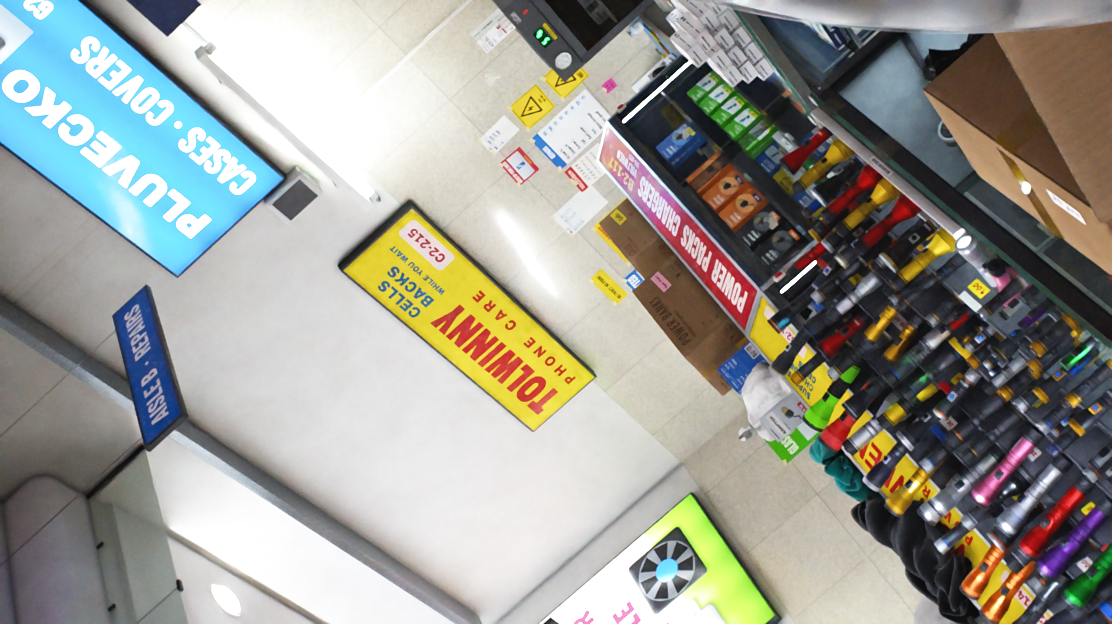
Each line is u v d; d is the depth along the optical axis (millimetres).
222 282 7883
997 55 2221
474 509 9512
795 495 9329
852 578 8755
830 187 2815
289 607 9347
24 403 7821
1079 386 2296
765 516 9373
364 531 9250
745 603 9019
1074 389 2299
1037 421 2526
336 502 9031
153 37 7011
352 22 7358
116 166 7229
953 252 2733
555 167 8304
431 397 8867
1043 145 2057
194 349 8044
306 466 8787
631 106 5799
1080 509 2478
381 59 7529
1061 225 2155
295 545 9093
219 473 8568
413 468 9121
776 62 3458
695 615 9183
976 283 2662
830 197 2820
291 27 7250
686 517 9659
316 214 7877
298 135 7198
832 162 2868
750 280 4869
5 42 6698
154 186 7364
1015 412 2590
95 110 7034
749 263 4914
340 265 8081
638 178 5578
